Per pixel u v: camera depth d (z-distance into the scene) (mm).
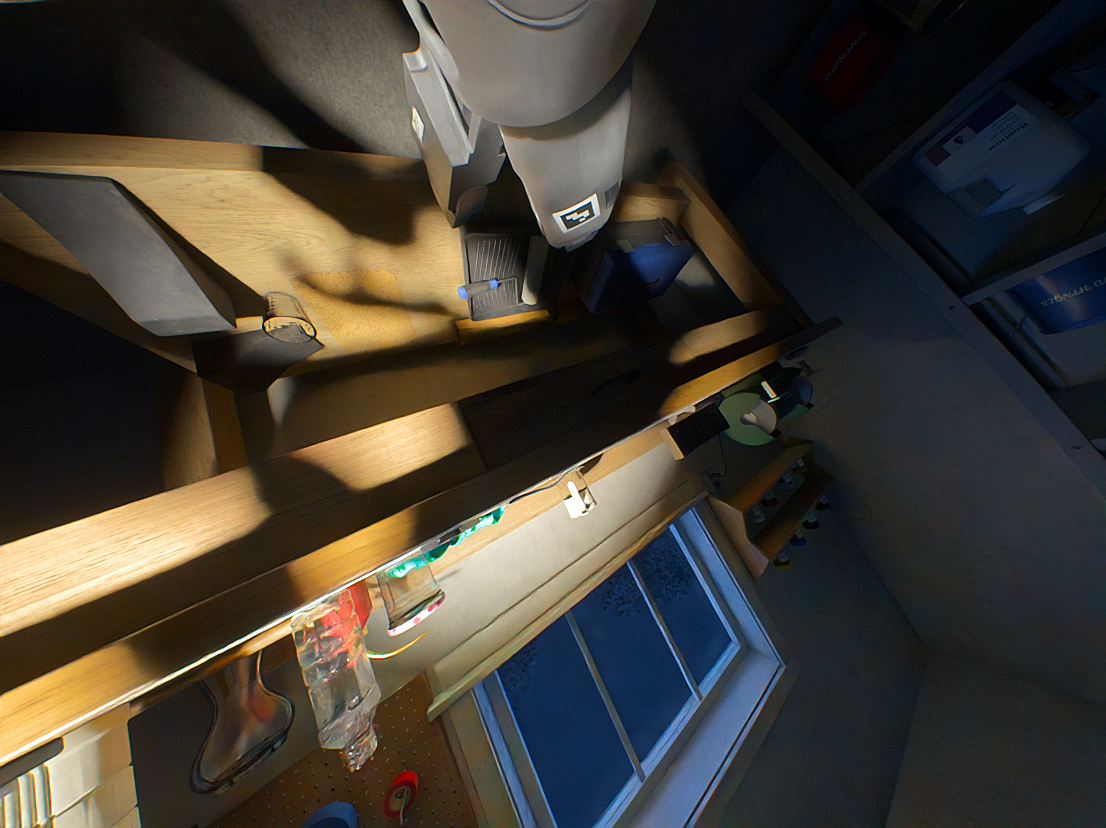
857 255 956
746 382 795
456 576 717
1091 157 570
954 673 1083
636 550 864
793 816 765
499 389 350
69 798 233
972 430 874
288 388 752
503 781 591
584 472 924
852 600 1152
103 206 317
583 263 799
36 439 559
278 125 440
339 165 420
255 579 182
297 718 539
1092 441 507
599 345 1218
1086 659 824
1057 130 447
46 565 182
